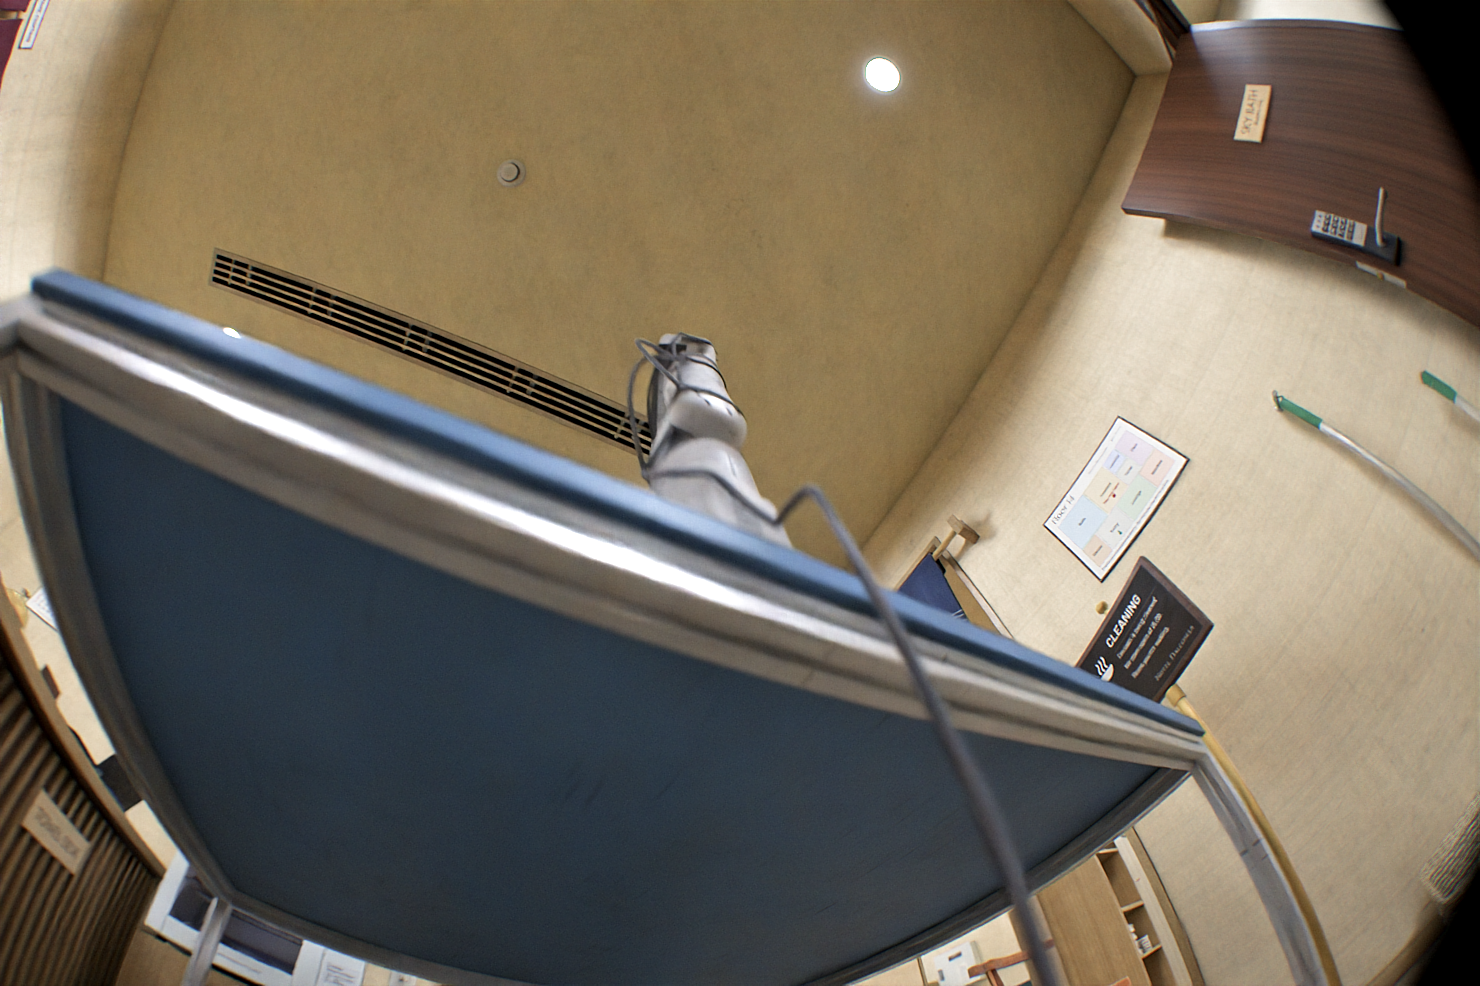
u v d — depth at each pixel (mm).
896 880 588
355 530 241
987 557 1606
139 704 403
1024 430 1609
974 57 1256
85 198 1145
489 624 324
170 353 217
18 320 158
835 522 264
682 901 577
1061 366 1499
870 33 1259
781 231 1661
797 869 533
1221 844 540
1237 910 416
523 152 1507
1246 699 631
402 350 1869
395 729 385
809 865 529
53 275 192
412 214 1591
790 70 1359
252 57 1159
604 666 344
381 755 406
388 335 1963
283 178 1456
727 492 398
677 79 1388
